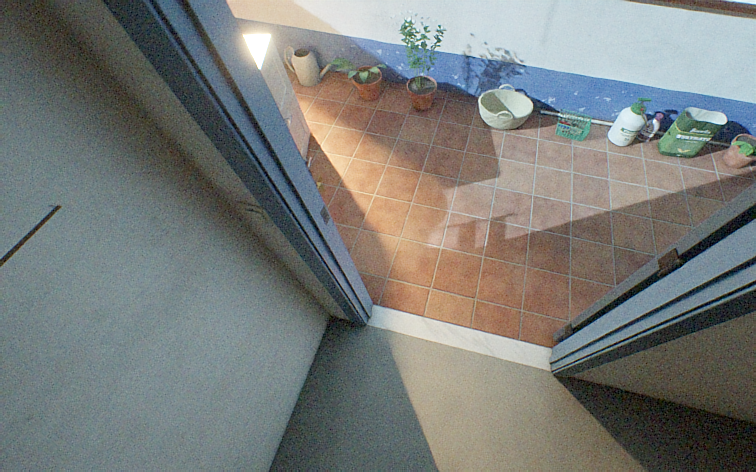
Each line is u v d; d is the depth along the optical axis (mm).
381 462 1451
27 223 490
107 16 452
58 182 516
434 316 1793
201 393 922
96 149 557
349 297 1390
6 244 472
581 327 1476
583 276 1942
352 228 2067
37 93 472
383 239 2032
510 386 1624
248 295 1042
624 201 2238
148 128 635
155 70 518
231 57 533
